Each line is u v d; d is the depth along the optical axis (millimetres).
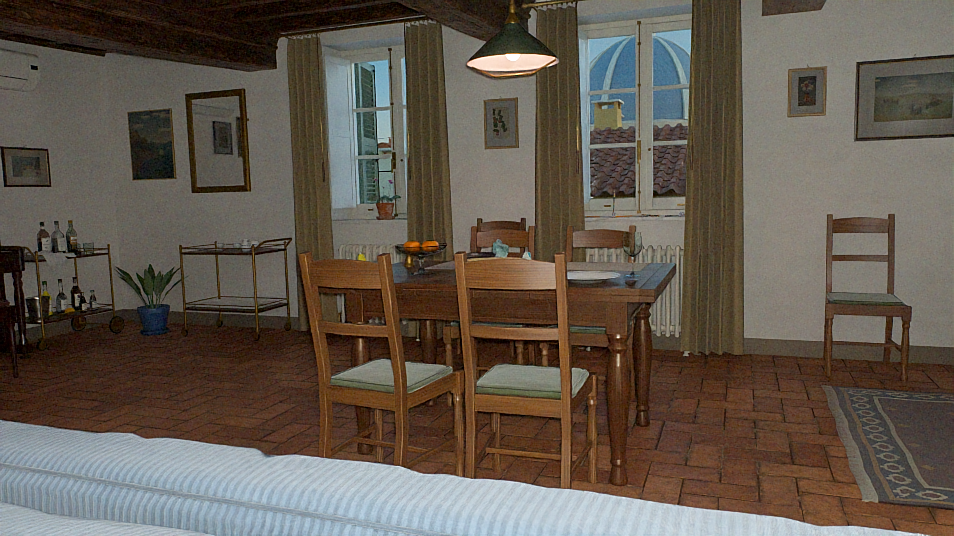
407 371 2693
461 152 5301
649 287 2547
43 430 1012
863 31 4294
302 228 5592
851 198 4415
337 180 5709
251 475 812
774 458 2919
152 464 856
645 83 5026
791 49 4443
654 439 3174
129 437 959
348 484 775
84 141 6258
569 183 4719
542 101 4783
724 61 4311
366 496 749
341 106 5740
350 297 3005
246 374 4527
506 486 760
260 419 3603
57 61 6000
